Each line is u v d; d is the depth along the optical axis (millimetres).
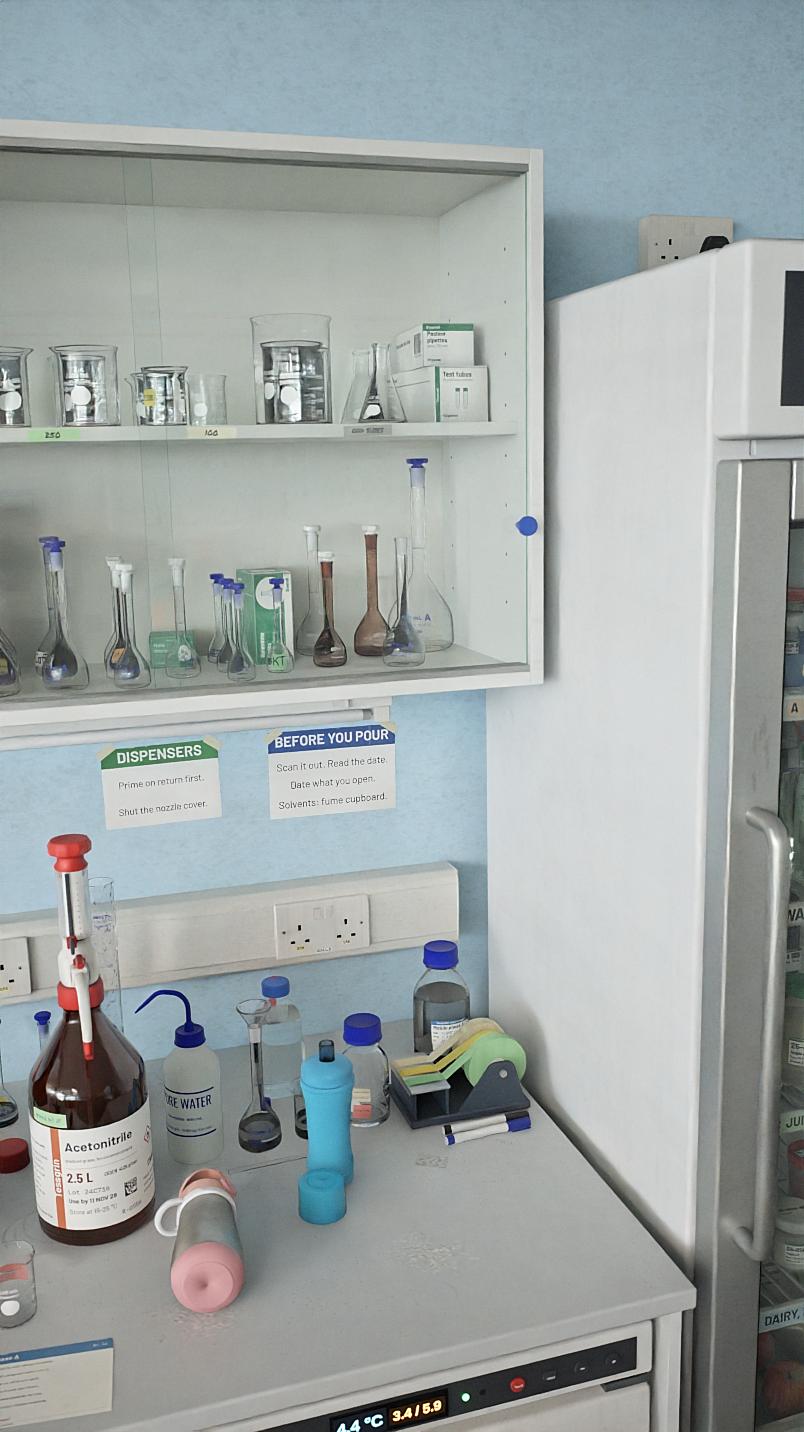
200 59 1673
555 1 1801
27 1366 1257
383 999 2010
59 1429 1174
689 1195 1425
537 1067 1826
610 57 1841
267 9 1687
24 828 1788
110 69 1642
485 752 1985
